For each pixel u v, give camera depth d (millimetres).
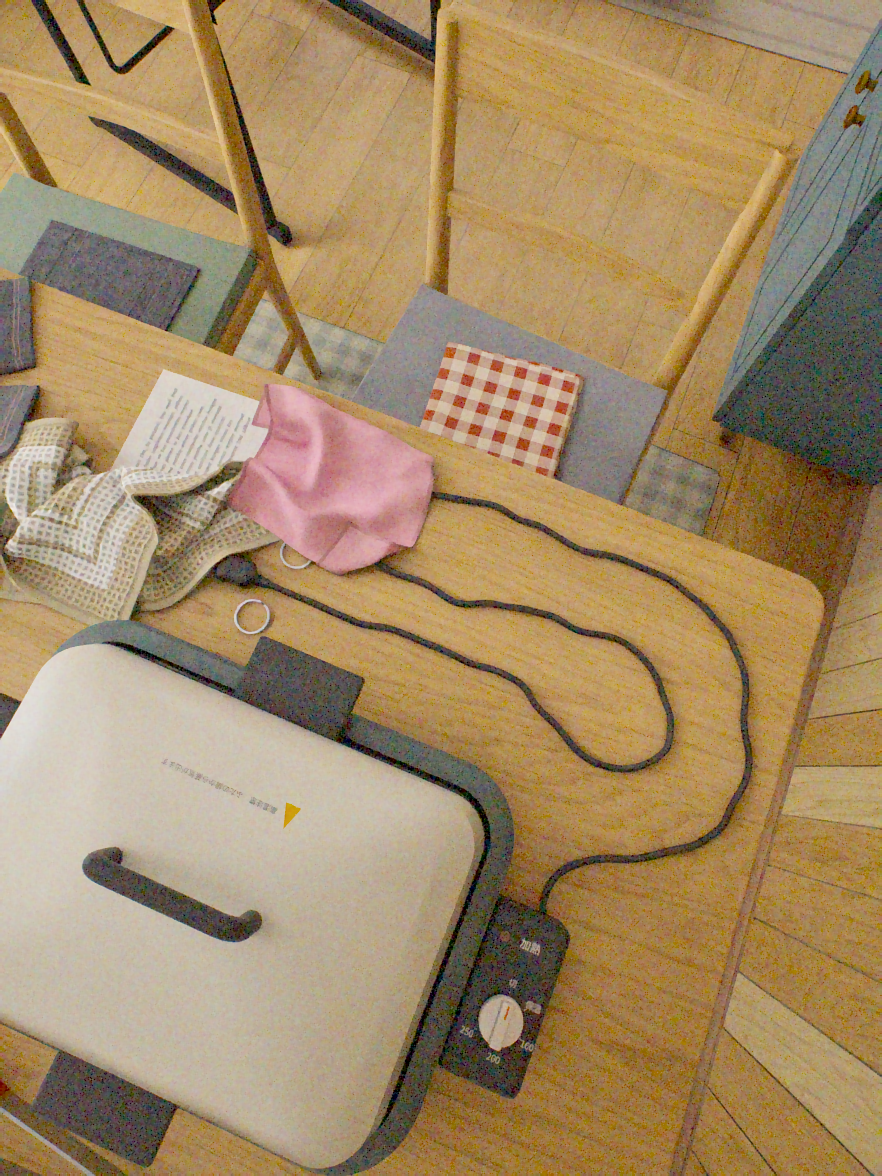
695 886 573
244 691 526
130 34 1712
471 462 665
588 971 555
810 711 1264
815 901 1017
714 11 1769
